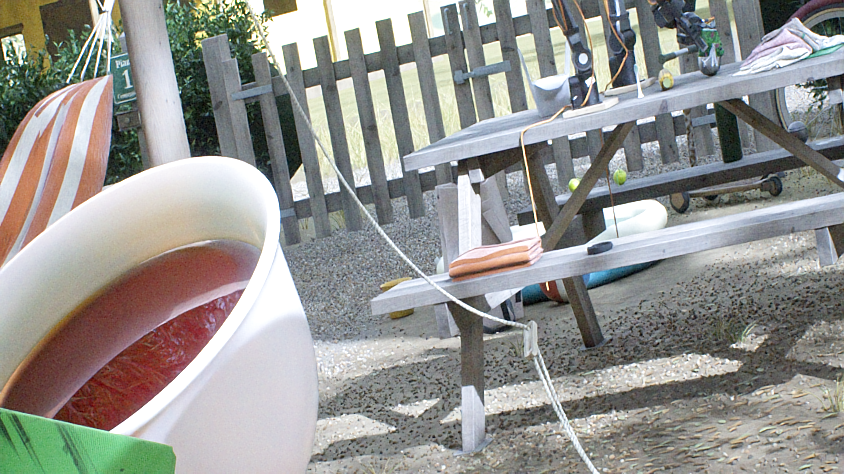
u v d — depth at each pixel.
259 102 13.497
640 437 6.311
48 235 0.477
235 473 0.425
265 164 13.556
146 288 0.473
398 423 7.405
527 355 5.347
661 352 7.419
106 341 0.465
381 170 12.480
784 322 7.386
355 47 12.427
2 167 5.118
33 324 0.476
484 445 6.709
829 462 5.511
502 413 7.126
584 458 5.362
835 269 8.085
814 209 6.110
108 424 0.442
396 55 12.344
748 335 7.317
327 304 10.703
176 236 0.476
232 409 0.421
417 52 12.294
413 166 6.960
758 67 6.619
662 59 10.516
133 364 0.454
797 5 12.150
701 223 6.407
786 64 6.604
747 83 6.527
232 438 0.422
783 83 6.487
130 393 0.446
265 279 0.424
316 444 7.413
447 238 8.760
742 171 7.494
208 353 0.412
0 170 5.114
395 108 12.393
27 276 0.475
